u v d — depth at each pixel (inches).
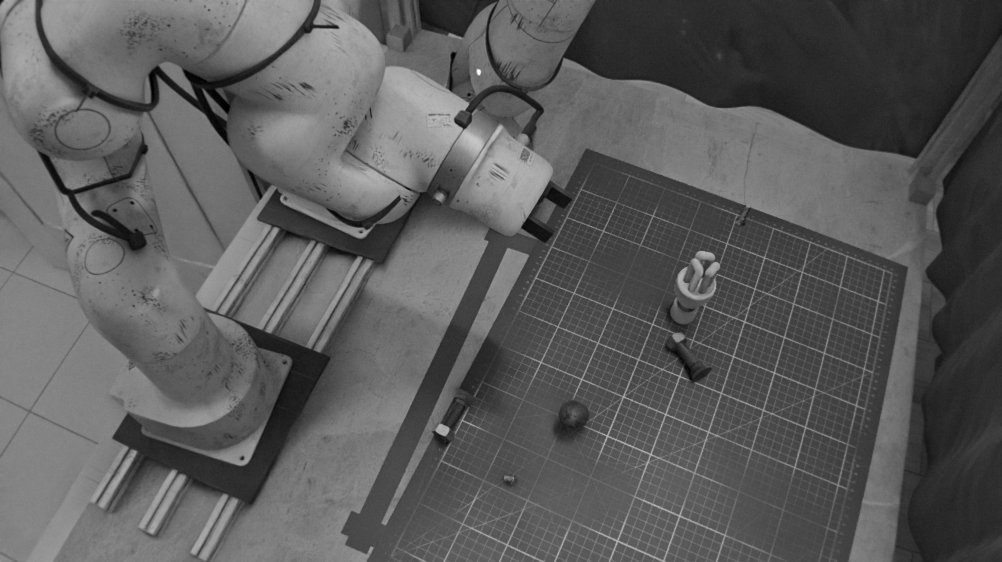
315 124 18.26
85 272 20.77
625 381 31.82
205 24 14.94
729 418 30.89
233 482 28.48
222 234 55.72
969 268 32.01
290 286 33.71
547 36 25.52
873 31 33.25
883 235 36.12
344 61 17.94
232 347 28.14
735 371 32.05
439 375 32.10
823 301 33.93
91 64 14.61
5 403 64.24
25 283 71.17
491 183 21.64
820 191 37.58
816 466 29.72
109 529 28.36
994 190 29.62
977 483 24.00
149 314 21.54
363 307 33.89
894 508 28.83
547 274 34.70
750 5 34.77
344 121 18.77
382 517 28.83
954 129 33.89
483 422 30.84
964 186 34.12
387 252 34.29
